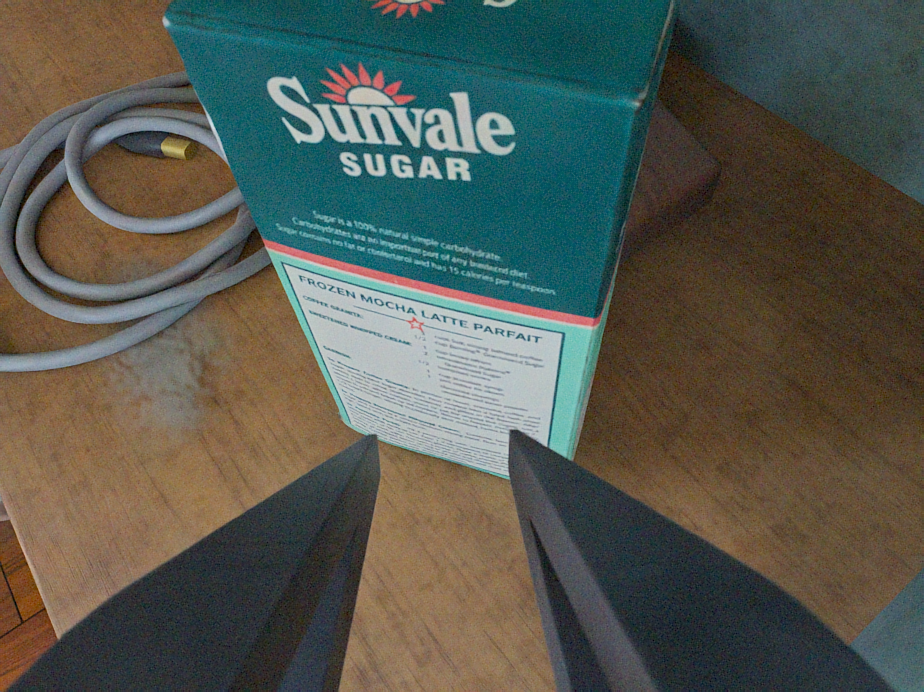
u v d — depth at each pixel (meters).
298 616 0.081
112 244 0.336
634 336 0.291
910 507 0.247
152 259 0.329
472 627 0.233
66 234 0.341
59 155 0.373
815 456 0.259
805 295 0.298
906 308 0.292
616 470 0.260
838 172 0.336
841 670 0.060
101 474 0.270
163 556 0.252
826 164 0.339
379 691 0.224
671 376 0.280
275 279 0.319
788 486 0.253
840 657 0.062
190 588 0.076
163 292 0.297
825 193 0.329
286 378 0.289
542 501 0.101
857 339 0.285
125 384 0.292
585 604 0.081
